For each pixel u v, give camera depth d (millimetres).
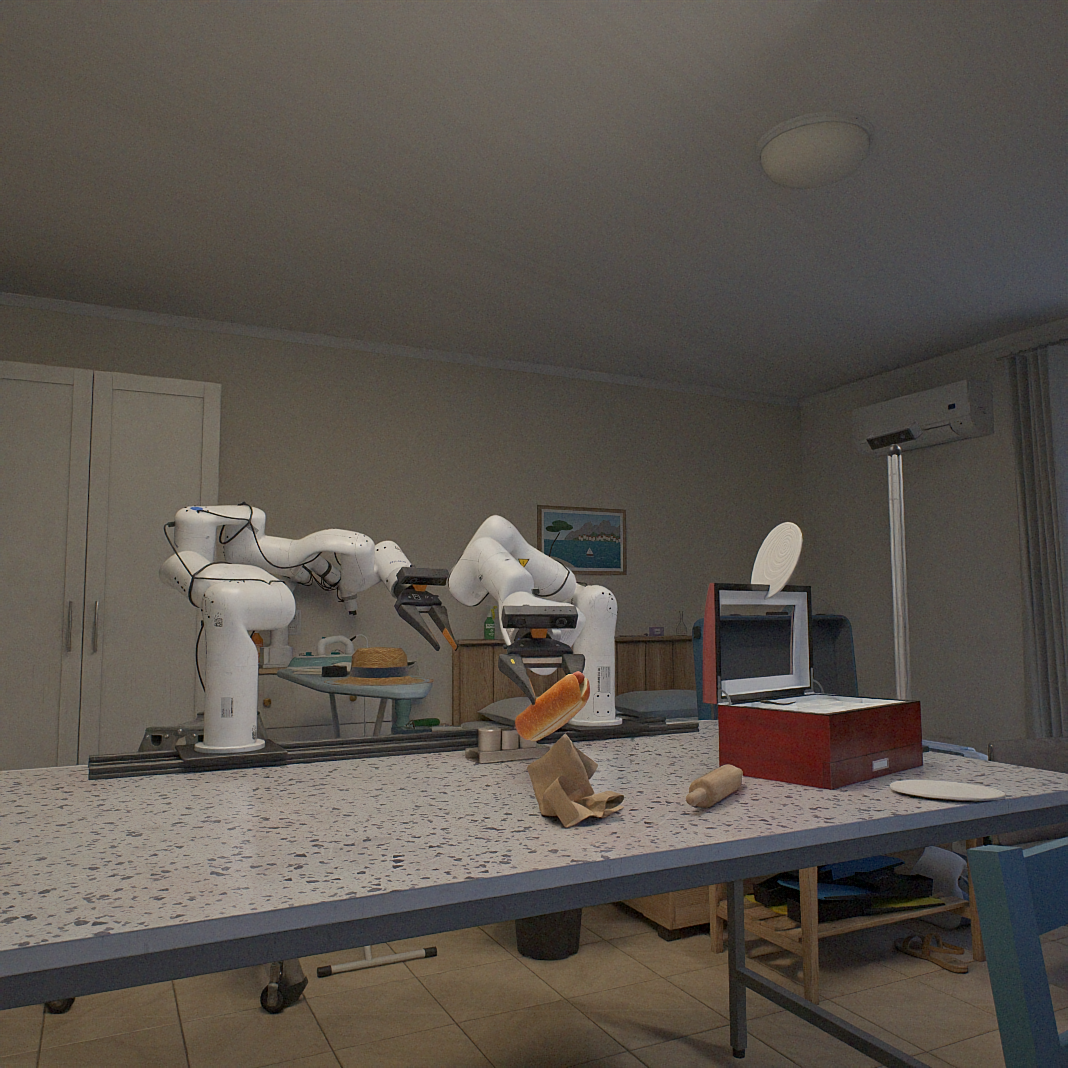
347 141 2716
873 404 5262
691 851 1056
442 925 921
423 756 1718
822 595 5843
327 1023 2371
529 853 1028
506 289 3971
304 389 4592
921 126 2643
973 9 2129
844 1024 1896
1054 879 862
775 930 2612
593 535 5271
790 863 1134
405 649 4717
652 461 5514
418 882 920
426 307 4202
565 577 1978
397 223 3291
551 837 1100
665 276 3823
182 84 2420
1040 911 843
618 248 3526
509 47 2266
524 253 3572
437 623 1921
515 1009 2452
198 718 2919
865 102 2517
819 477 5905
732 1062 2159
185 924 803
